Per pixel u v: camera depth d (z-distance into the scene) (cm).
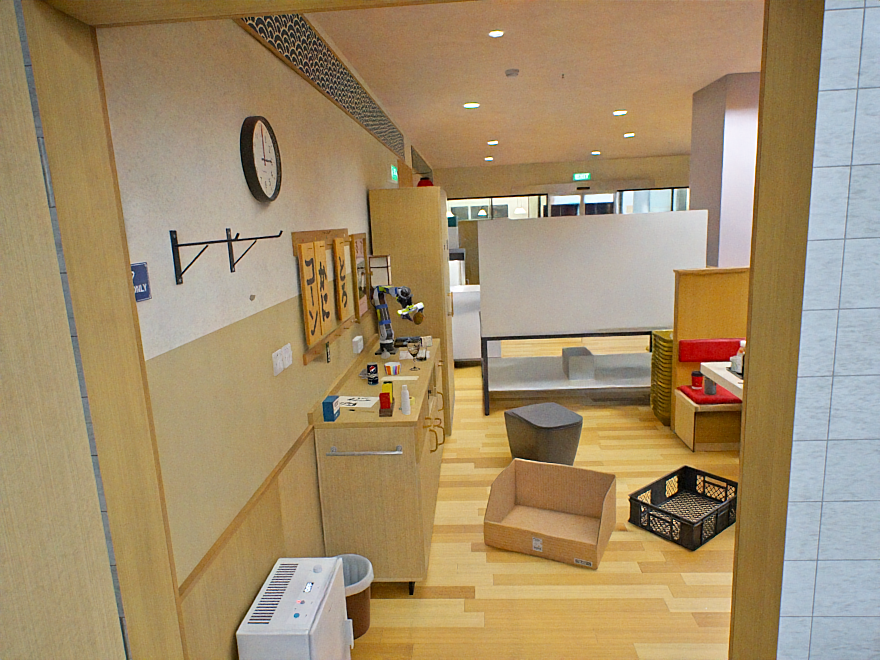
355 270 358.3
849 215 79.8
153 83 141.5
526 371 571.1
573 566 289.4
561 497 339.0
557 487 339.2
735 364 368.2
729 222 481.5
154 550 108.9
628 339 797.8
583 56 389.3
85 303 92.1
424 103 519.3
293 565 198.4
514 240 484.1
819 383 84.5
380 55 364.5
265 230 214.1
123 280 102.2
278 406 221.4
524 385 524.0
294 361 242.6
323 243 282.5
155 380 137.8
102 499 95.3
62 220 87.6
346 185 355.0
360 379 327.3
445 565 295.3
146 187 136.8
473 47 357.0
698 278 431.0
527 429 382.3
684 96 544.1
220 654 162.5
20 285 76.0
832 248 80.8
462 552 306.2
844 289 81.7
